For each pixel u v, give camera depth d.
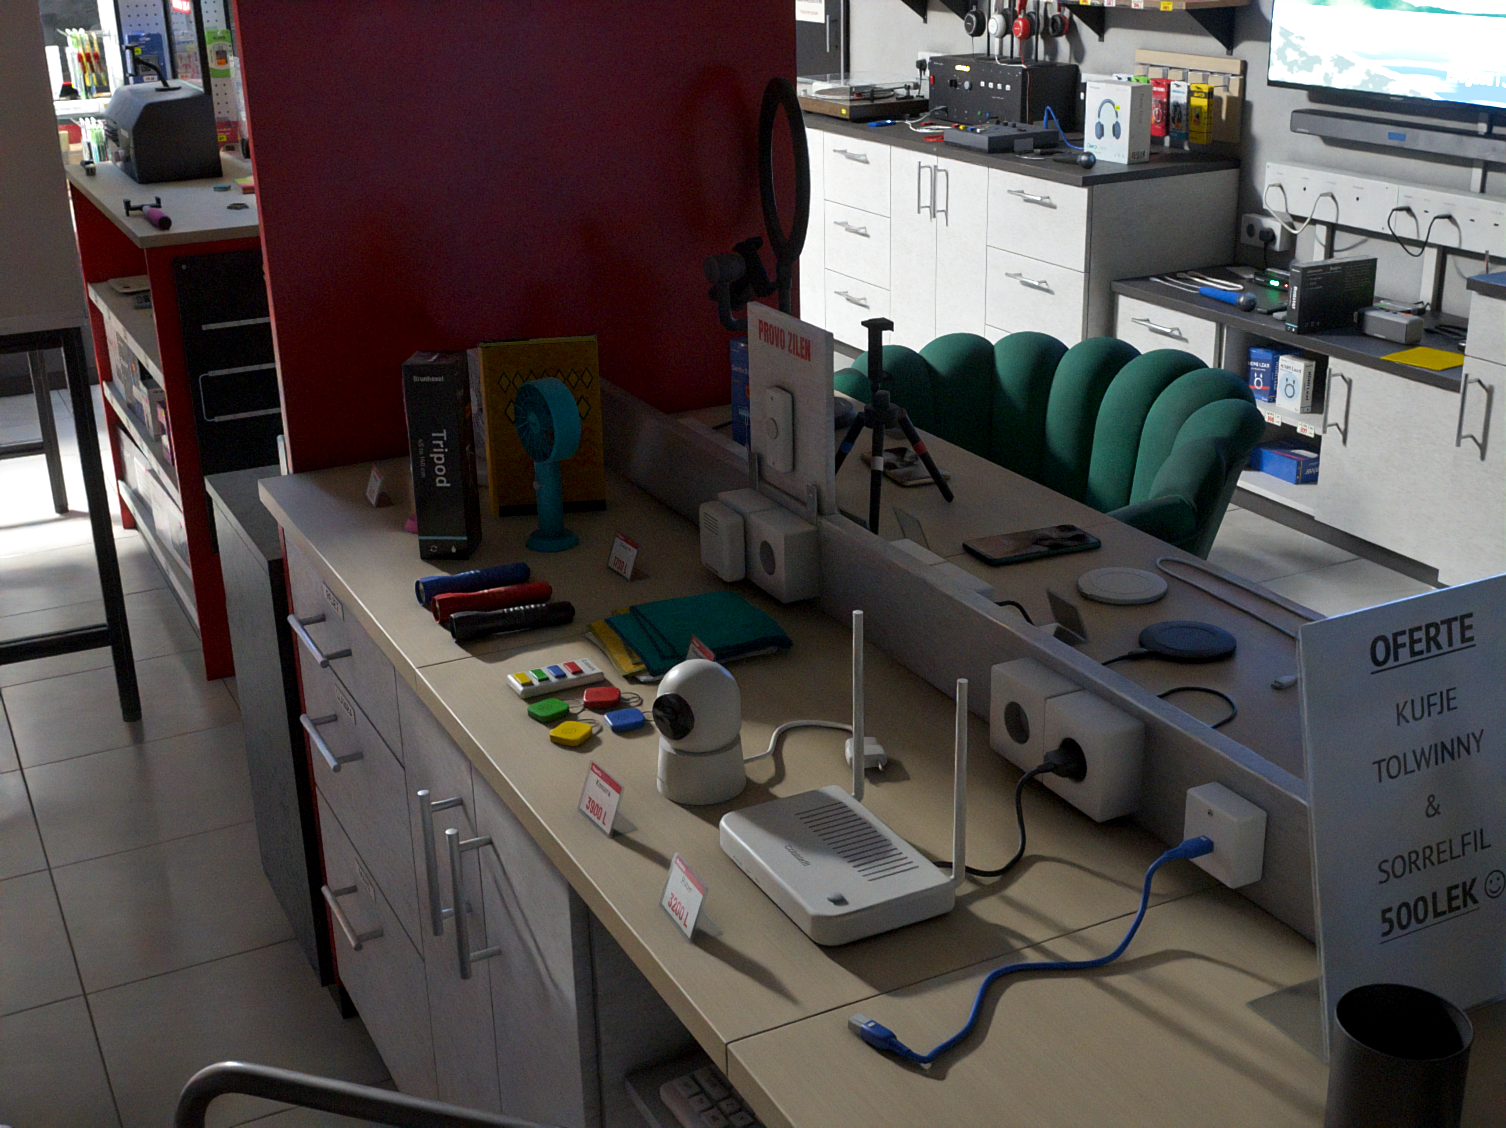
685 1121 1.596
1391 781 1.212
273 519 2.691
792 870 1.411
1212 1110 1.173
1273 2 4.935
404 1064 2.413
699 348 2.730
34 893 3.216
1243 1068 1.213
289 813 2.750
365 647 2.161
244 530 2.652
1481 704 1.241
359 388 2.510
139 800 3.536
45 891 3.221
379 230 2.454
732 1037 1.260
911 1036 1.256
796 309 2.785
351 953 2.617
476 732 1.723
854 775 1.531
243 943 3.046
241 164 4.638
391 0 2.368
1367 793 1.203
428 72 2.418
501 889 1.801
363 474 2.490
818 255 6.583
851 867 1.413
